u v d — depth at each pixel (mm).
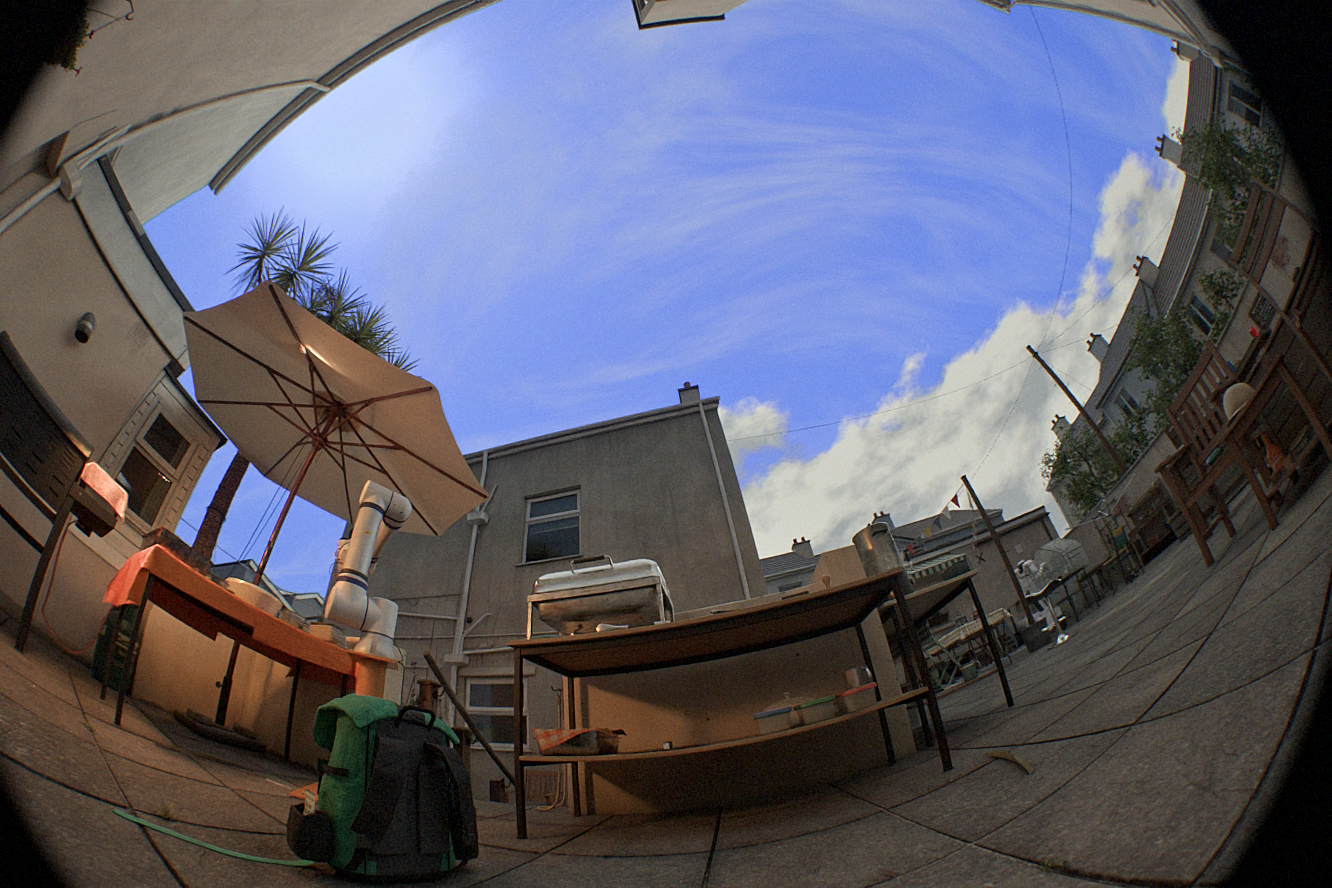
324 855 328
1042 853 167
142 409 1442
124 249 1006
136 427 1378
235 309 1419
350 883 326
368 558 1591
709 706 1590
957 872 250
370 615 1450
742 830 861
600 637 1293
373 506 1720
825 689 1509
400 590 6610
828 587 1291
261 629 1182
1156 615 718
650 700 1663
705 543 6041
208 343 1611
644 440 7581
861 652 1561
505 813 1299
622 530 6490
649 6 2336
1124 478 4722
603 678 1767
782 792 1276
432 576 6673
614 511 6747
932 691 928
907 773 937
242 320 1521
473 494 2876
